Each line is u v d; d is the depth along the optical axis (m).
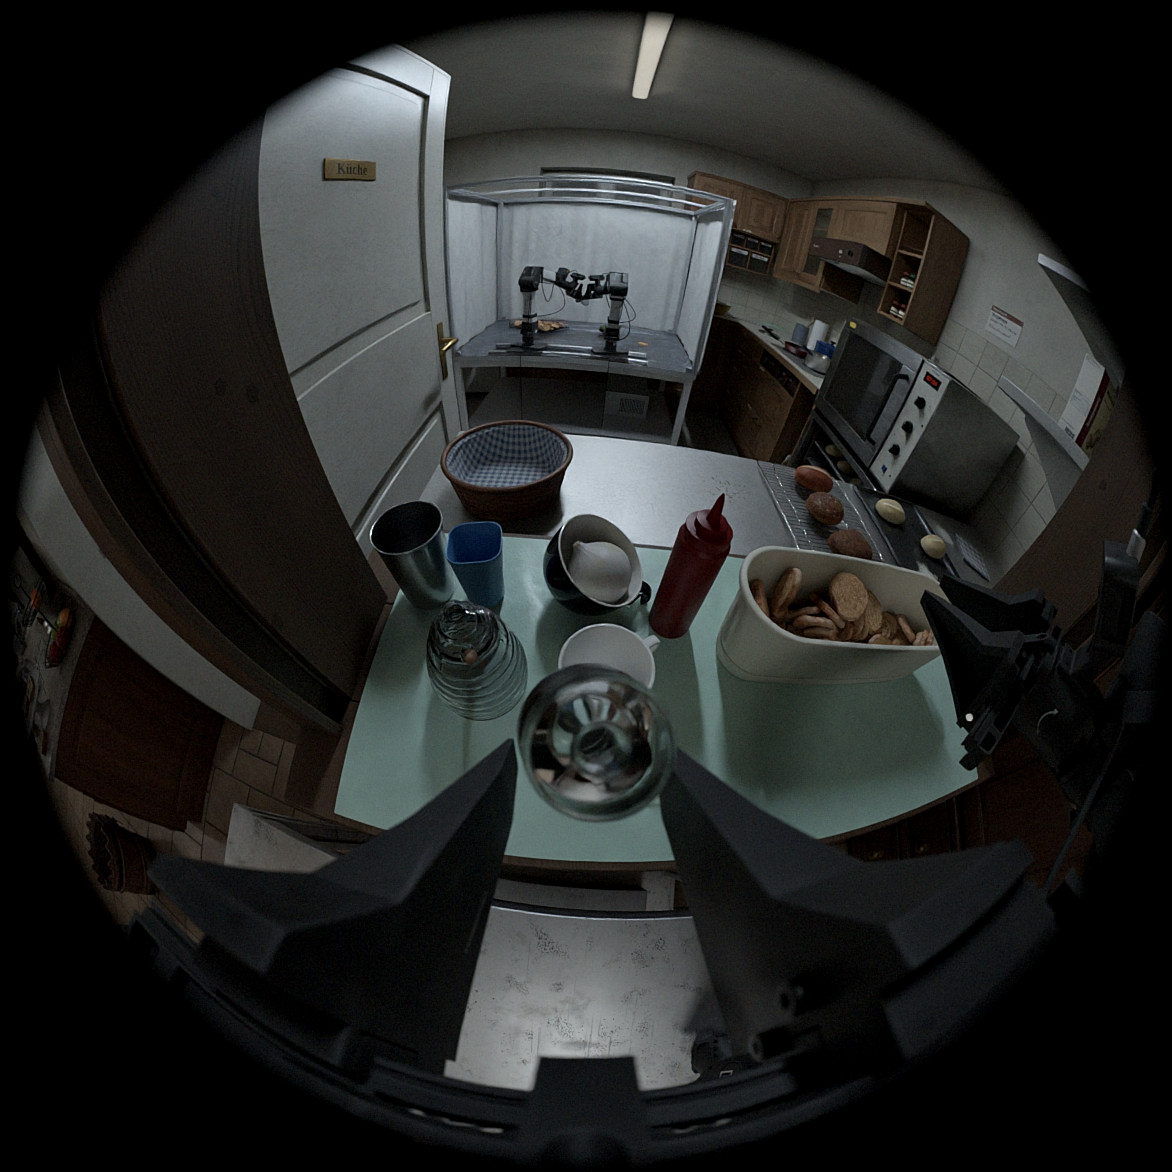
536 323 1.610
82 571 0.271
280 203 0.165
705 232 1.414
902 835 0.725
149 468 0.097
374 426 0.677
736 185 1.401
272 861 0.235
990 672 0.119
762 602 0.372
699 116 0.789
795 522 0.757
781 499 0.804
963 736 0.370
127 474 0.083
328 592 0.323
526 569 0.507
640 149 1.380
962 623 0.135
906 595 0.419
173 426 0.105
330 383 0.488
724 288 2.398
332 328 0.441
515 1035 0.168
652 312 2.175
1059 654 0.077
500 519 0.671
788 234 1.589
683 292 1.983
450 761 0.346
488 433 0.730
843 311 1.653
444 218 1.022
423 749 0.349
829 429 1.327
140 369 0.060
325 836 0.407
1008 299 0.405
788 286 2.246
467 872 0.052
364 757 0.332
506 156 1.426
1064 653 0.075
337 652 0.343
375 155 0.253
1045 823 0.223
